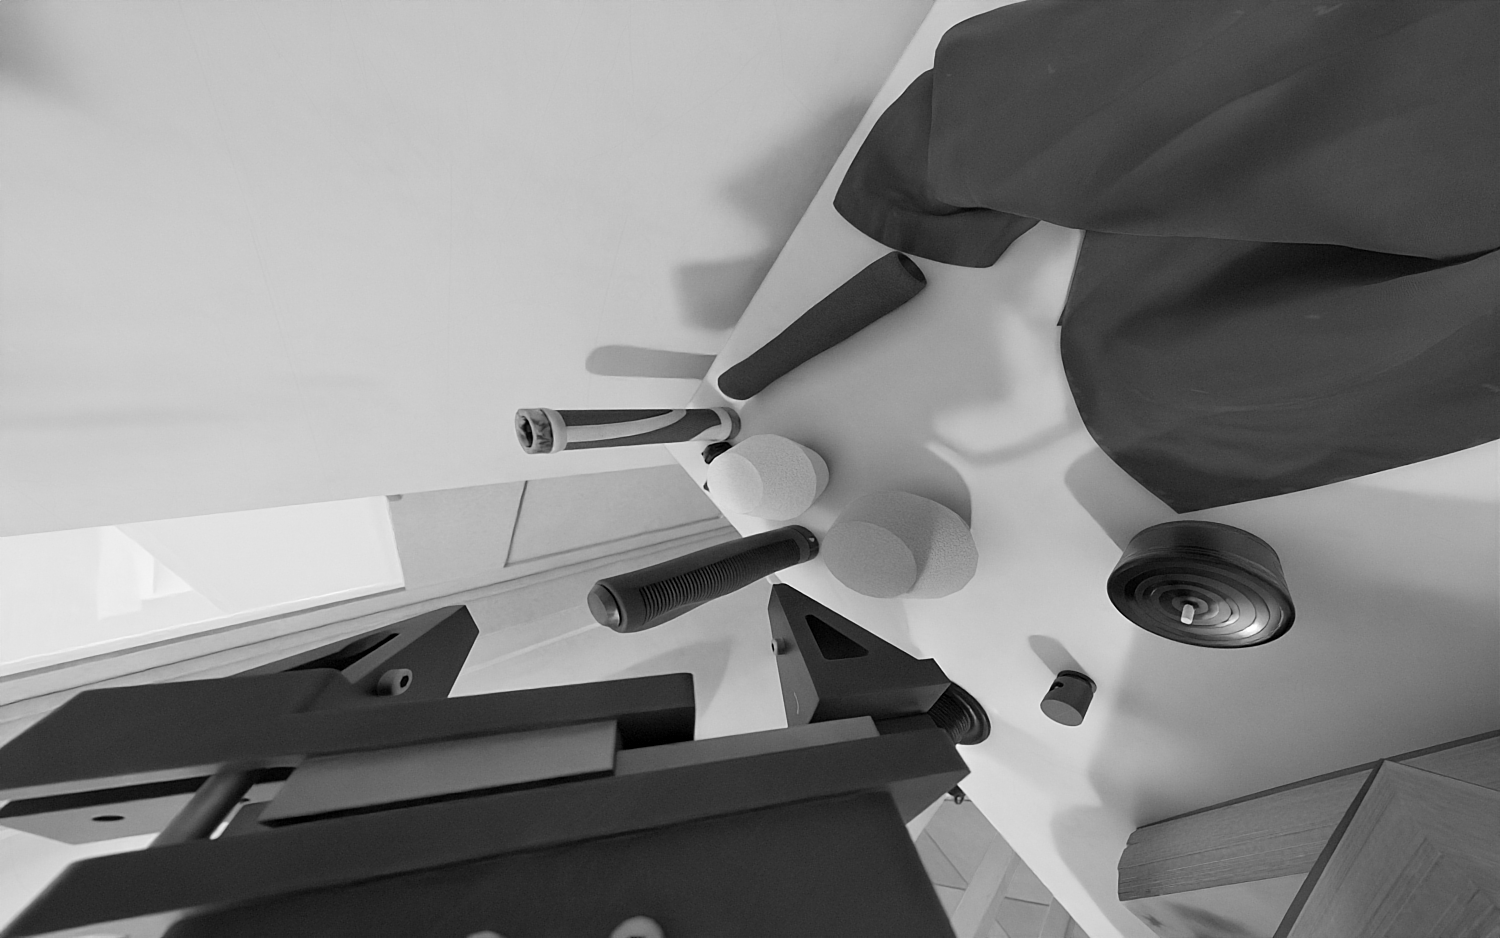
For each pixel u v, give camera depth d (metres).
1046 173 0.130
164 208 0.142
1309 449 0.123
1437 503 0.111
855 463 0.235
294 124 0.138
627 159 0.190
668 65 0.167
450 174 0.167
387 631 0.095
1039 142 0.128
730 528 1.481
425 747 0.060
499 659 0.949
